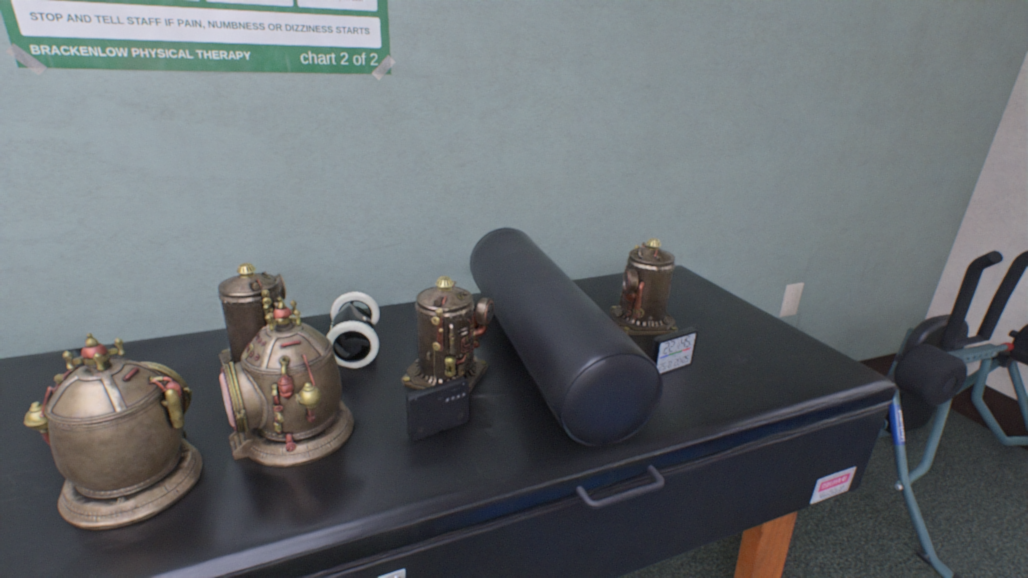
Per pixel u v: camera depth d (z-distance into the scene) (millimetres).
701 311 1252
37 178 999
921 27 1586
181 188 1086
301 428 758
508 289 1020
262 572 634
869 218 1826
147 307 1149
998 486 1741
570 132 1330
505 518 749
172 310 1168
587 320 843
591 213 1440
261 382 723
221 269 1171
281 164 1132
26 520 663
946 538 1545
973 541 1540
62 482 720
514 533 774
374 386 939
